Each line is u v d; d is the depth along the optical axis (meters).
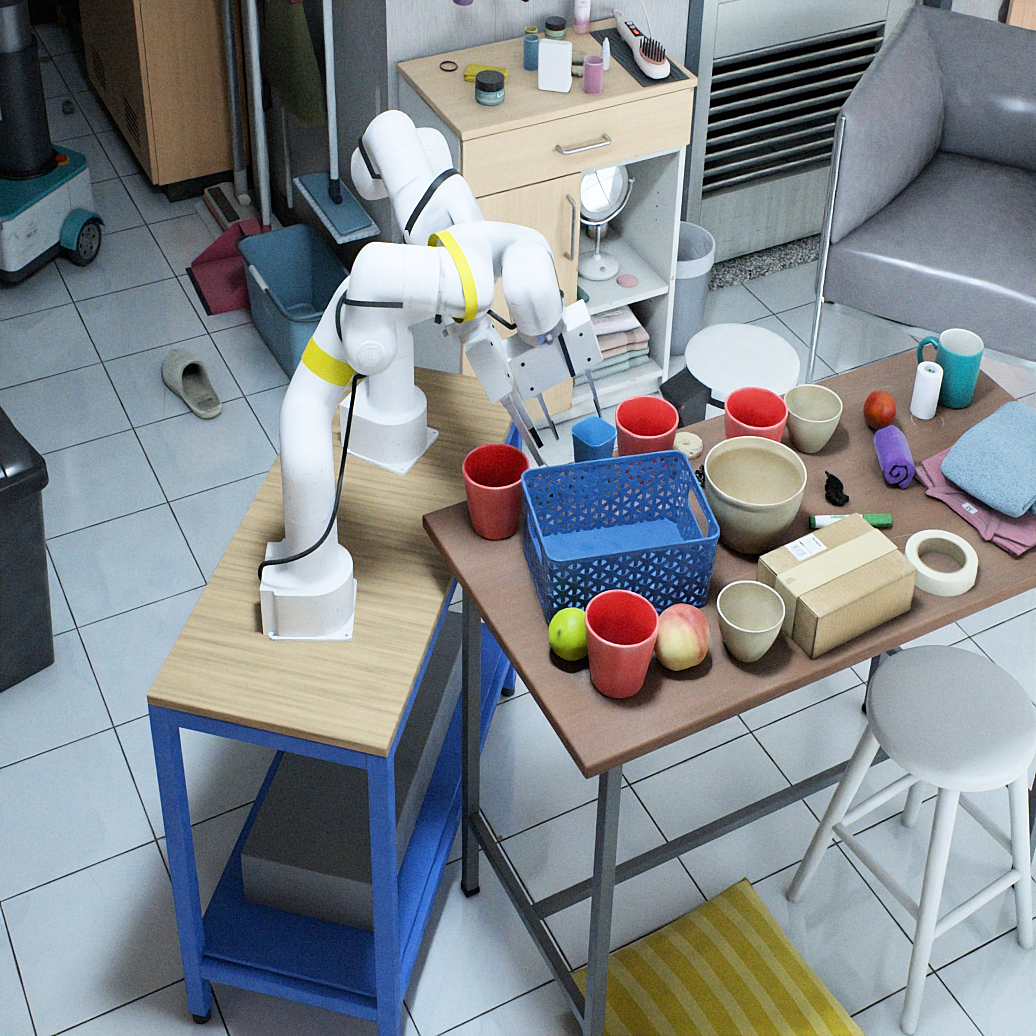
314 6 4.078
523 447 3.962
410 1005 2.758
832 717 3.304
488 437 2.833
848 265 3.837
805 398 2.690
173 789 2.427
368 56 3.806
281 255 4.316
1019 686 2.703
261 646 2.420
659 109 3.679
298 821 2.709
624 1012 2.663
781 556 2.348
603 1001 2.472
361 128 3.960
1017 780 2.689
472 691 2.678
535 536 2.466
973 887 2.987
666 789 3.143
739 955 2.738
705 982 2.686
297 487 2.312
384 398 2.716
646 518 2.502
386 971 2.524
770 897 2.955
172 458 3.884
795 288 4.566
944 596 2.406
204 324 4.330
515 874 2.976
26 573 3.177
